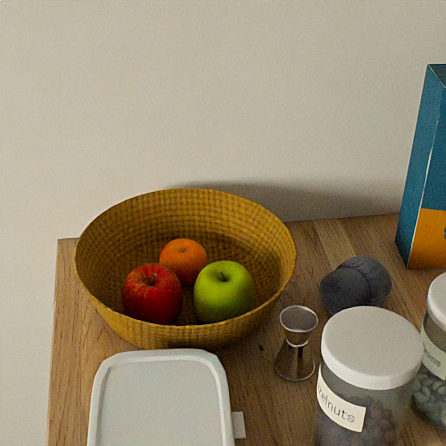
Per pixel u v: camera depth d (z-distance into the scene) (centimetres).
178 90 94.3
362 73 96.7
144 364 76.8
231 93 95.7
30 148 96.1
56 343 88.0
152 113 95.7
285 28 91.5
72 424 78.4
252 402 81.1
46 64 89.8
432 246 97.7
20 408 124.2
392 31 93.9
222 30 90.5
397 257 102.1
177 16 88.7
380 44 94.7
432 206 93.9
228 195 99.0
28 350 116.8
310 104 98.3
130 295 85.4
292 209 108.1
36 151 96.5
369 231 106.9
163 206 99.9
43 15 86.2
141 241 99.7
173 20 88.9
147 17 88.2
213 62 92.8
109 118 95.2
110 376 75.4
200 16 89.1
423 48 95.9
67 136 95.8
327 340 67.8
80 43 88.8
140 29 88.9
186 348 78.6
